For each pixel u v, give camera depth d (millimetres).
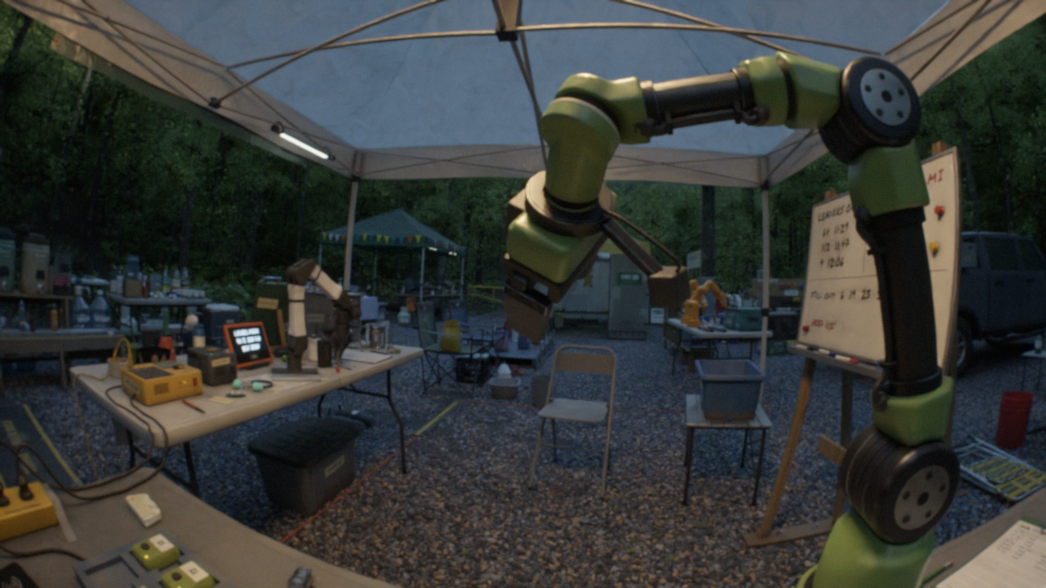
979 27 753
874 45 1292
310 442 1625
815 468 2173
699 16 1812
